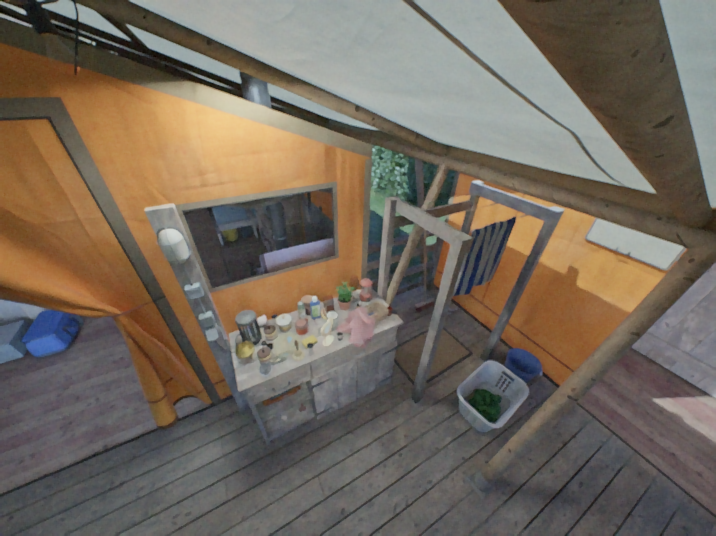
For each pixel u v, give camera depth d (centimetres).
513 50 43.5
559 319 228.1
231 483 183.5
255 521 167.4
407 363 264.9
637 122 35.6
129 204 127.5
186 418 219.0
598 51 24.6
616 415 225.1
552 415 145.5
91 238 127.2
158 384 173.2
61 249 125.4
